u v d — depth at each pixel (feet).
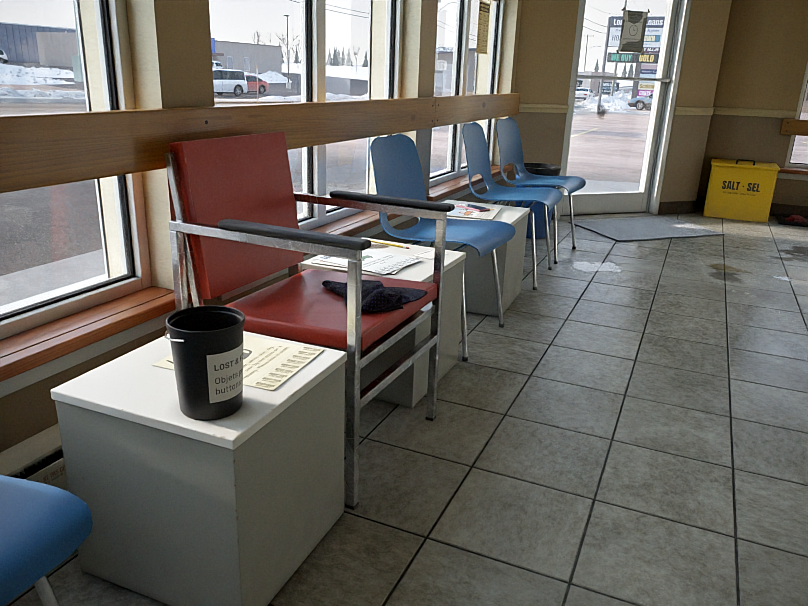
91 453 4.083
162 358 4.528
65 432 4.121
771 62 16.910
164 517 3.992
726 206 17.168
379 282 5.985
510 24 14.205
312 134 7.259
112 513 4.174
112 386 4.110
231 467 3.653
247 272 5.861
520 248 10.088
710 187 17.195
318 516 4.753
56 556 2.769
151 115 5.127
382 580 4.524
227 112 5.926
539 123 15.352
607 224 15.919
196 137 5.618
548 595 4.447
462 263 7.509
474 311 9.634
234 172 5.676
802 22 16.417
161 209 5.750
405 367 5.723
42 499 2.917
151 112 5.122
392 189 8.506
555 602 4.390
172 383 4.178
